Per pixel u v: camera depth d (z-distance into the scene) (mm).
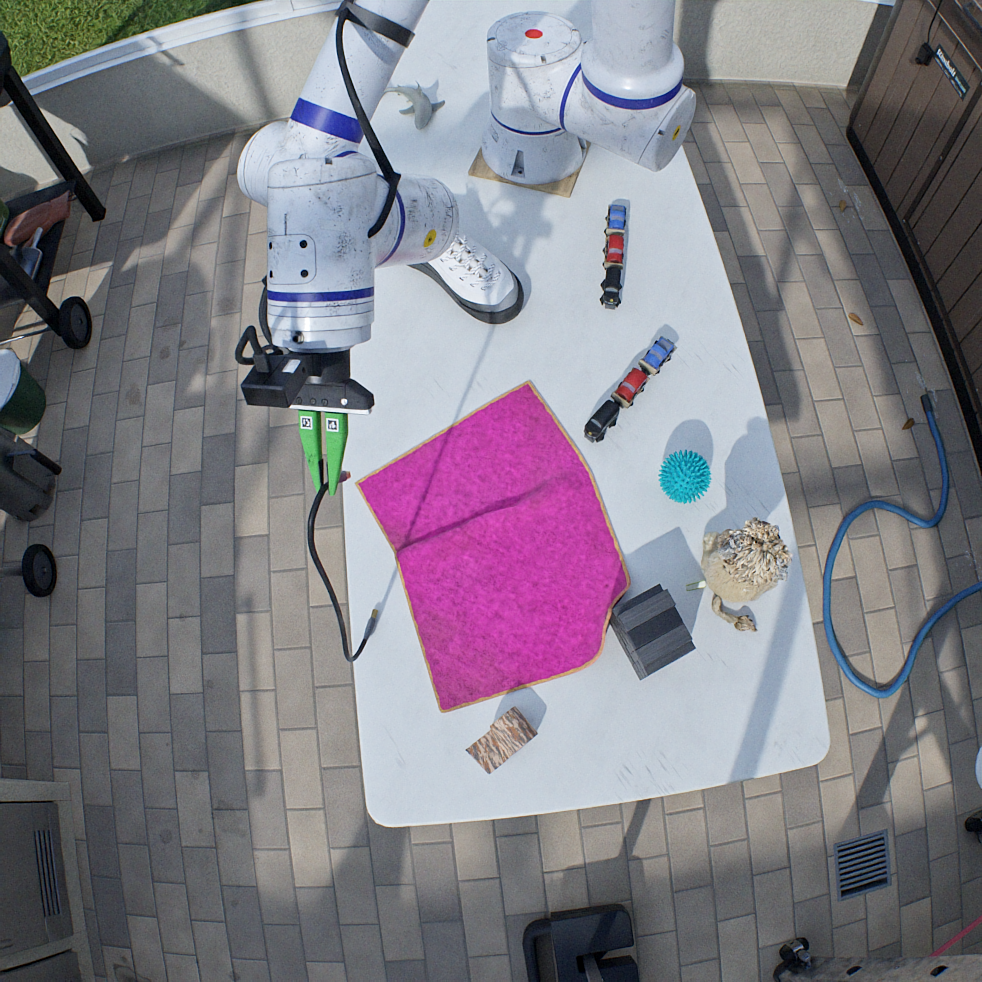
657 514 1114
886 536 1839
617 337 1214
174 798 1682
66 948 1430
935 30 1579
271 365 605
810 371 2004
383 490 1137
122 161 2404
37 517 1939
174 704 1763
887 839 1579
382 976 1529
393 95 1431
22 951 1251
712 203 2208
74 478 1979
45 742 1728
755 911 1547
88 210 2247
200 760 1715
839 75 2366
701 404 1170
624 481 1133
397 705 1037
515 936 1558
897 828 1586
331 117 710
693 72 2387
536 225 1296
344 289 631
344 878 1615
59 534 1924
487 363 1206
